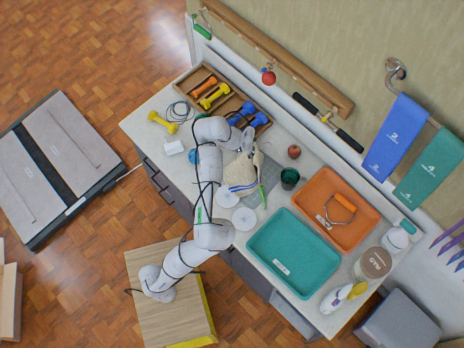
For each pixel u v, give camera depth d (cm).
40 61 323.9
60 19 343.5
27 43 333.4
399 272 207.9
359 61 132.8
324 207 178.0
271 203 180.6
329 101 153.6
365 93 141.3
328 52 142.0
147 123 197.9
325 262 169.3
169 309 176.6
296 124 184.9
